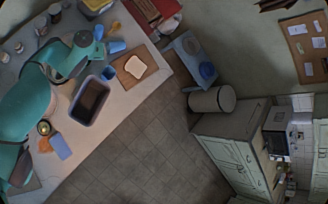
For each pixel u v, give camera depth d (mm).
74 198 1296
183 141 1994
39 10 653
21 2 455
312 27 752
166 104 1899
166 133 1880
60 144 690
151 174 1756
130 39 921
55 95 687
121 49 861
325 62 813
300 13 770
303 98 1191
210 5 1310
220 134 1628
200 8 1405
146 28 1298
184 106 2025
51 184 643
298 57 1013
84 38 473
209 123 1916
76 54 477
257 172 1504
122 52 894
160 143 1835
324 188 1105
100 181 1463
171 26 1536
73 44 461
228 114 1809
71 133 735
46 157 651
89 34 482
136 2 1448
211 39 1595
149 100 1795
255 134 1291
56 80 703
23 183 228
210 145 1839
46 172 639
